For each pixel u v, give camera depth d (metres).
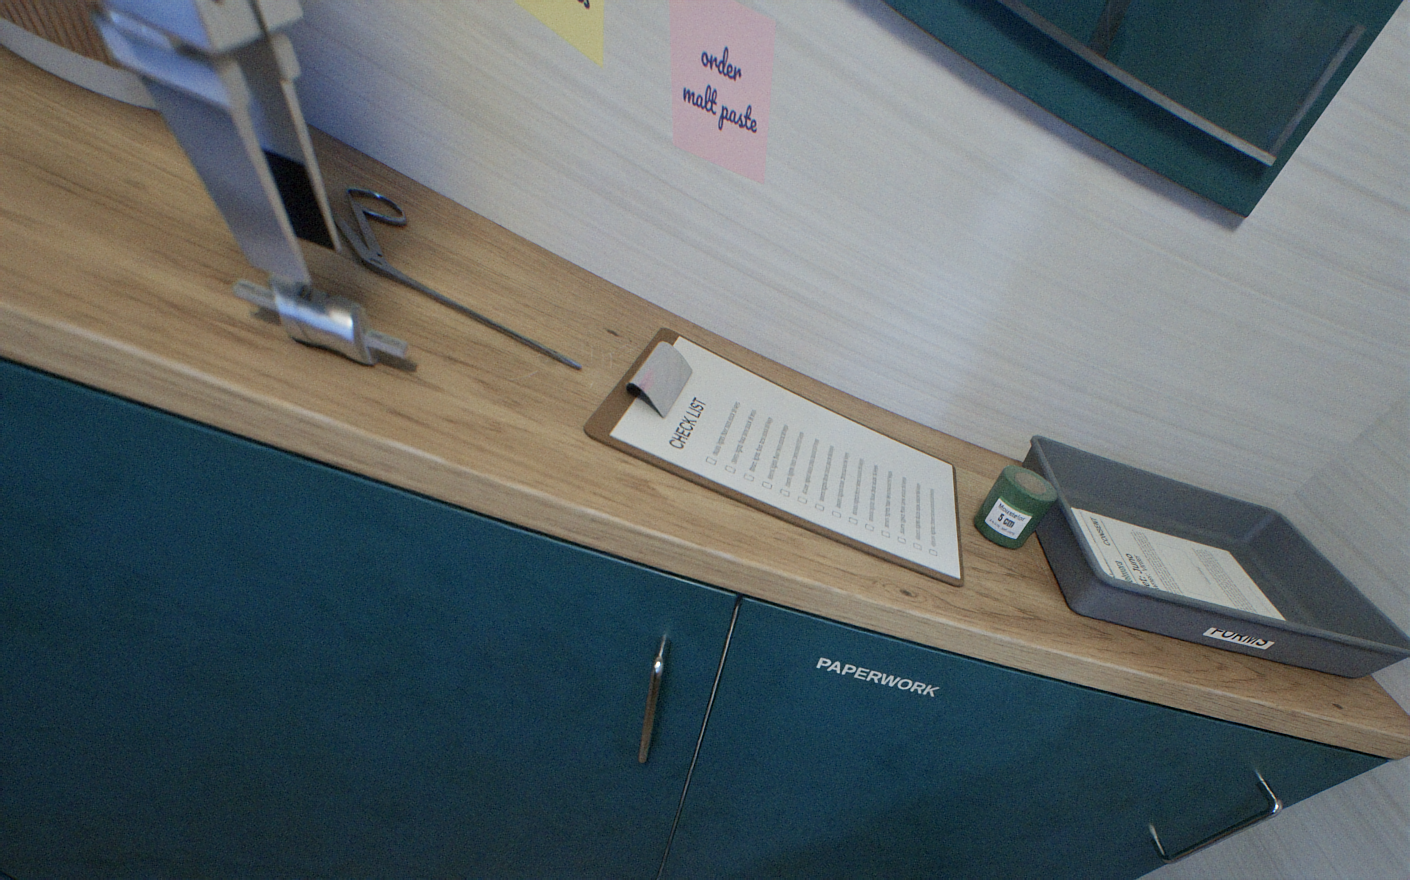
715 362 0.570
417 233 0.504
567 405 0.445
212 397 0.346
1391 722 0.591
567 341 0.498
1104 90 0.508
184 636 0.478
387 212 0.505
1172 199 0.565
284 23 0.323
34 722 0.554
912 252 0.578
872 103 0.516
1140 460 0.732
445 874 0.806
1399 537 0.662
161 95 0.292
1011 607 0.504
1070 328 0.627
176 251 0.388
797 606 0.444
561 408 0.440
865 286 0.595
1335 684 0.608
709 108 0.516
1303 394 0.690
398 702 0.535
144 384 0.344
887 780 0.644
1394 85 0.533
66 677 0.513
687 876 0.839
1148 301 0.616
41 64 0.440
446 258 0.500
